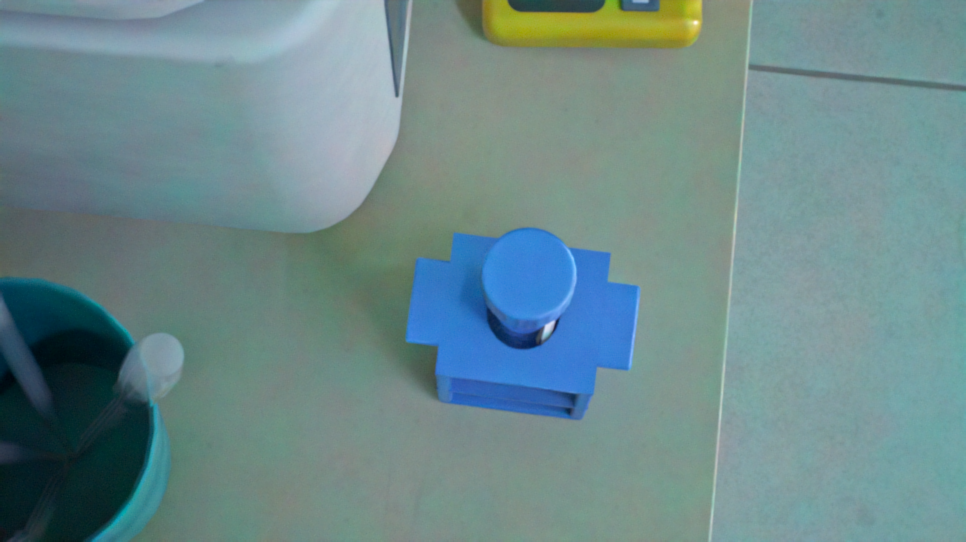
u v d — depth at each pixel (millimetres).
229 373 703
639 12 703
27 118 579
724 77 719
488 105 717
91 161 622
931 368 1594
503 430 701
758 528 1575
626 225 711
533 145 715
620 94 718
